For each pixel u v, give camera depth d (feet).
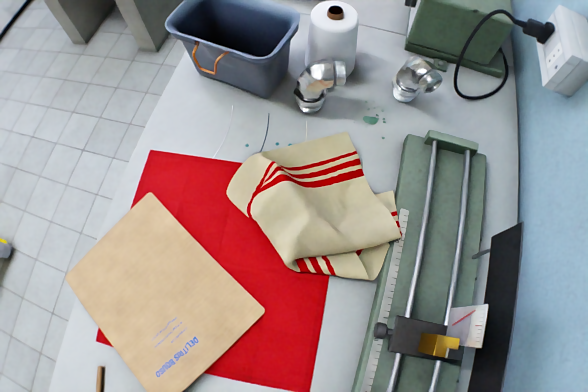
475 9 1.756
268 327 1.641
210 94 2.109
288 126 2.026
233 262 1.751
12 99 5.724
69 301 4.441
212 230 1.808
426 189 1.736
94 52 6.054
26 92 5.769
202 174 1.918
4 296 4.417
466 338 1.228
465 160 1.788
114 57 5.983
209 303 1.665
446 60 2.201
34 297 4.437
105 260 1.732
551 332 1.279
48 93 5.734
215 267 1.728
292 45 2.248
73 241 4.754
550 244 1.481
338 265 1.699
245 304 1.666
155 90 5.679
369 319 1.638
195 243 1.770
